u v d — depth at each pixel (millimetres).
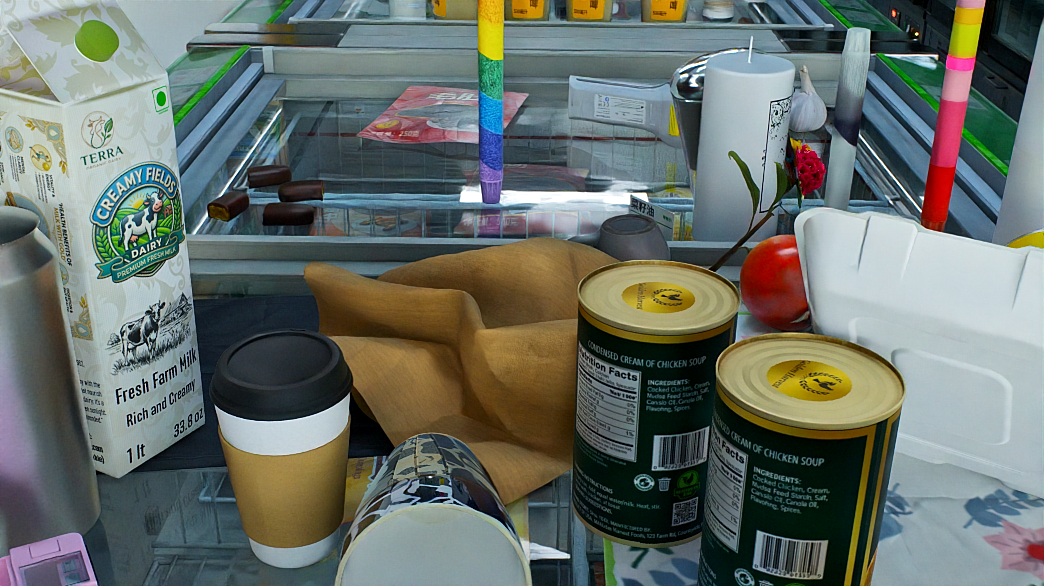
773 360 518
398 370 701
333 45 1535
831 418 474
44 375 543
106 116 571
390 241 909
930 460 662
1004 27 3676
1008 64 3551
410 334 753
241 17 1731
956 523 616
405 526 597
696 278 597
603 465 583
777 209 1010
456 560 575
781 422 472
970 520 618
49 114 556
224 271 893
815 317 548
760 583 507
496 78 1053
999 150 1187
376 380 687
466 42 1557
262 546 570
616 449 574
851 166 982
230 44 1535
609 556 588
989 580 574
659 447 567
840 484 480
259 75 1498
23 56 576
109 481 932
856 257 515
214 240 908
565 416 664
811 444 471
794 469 478
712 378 561
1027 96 781
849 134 968
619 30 1636
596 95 1286
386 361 700
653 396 555
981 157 1162
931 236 501
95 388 619
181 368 659
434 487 498
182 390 664
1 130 575
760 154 970
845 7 1826
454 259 778
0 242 569
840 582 504
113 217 588
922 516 620
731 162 975
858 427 469
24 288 523
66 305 601
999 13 3658
